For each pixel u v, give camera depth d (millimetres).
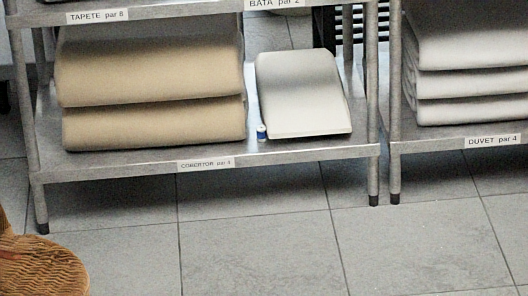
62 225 3073
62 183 3221
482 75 3004
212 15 3095
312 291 2829
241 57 3046
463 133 3019
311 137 3033
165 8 2794
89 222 3078
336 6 3647
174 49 2943
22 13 2781
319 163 3249
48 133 3097
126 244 3000
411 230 2998
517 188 3120
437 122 3031
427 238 2970
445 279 2844
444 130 3033
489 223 3010
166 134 2987
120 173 2978
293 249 2957
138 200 3146
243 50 3088
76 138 2983
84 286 2500
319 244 2968
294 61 3245
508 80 2997
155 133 2985
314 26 3672
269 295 2824
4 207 3145
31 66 3387
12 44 2808
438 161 3231
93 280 2894
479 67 2975
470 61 2963
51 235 3042
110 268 2927
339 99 3077
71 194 3179
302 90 3118
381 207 3079
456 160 3232
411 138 3011
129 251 2977
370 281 2849
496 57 2964
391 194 3074
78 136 2981
